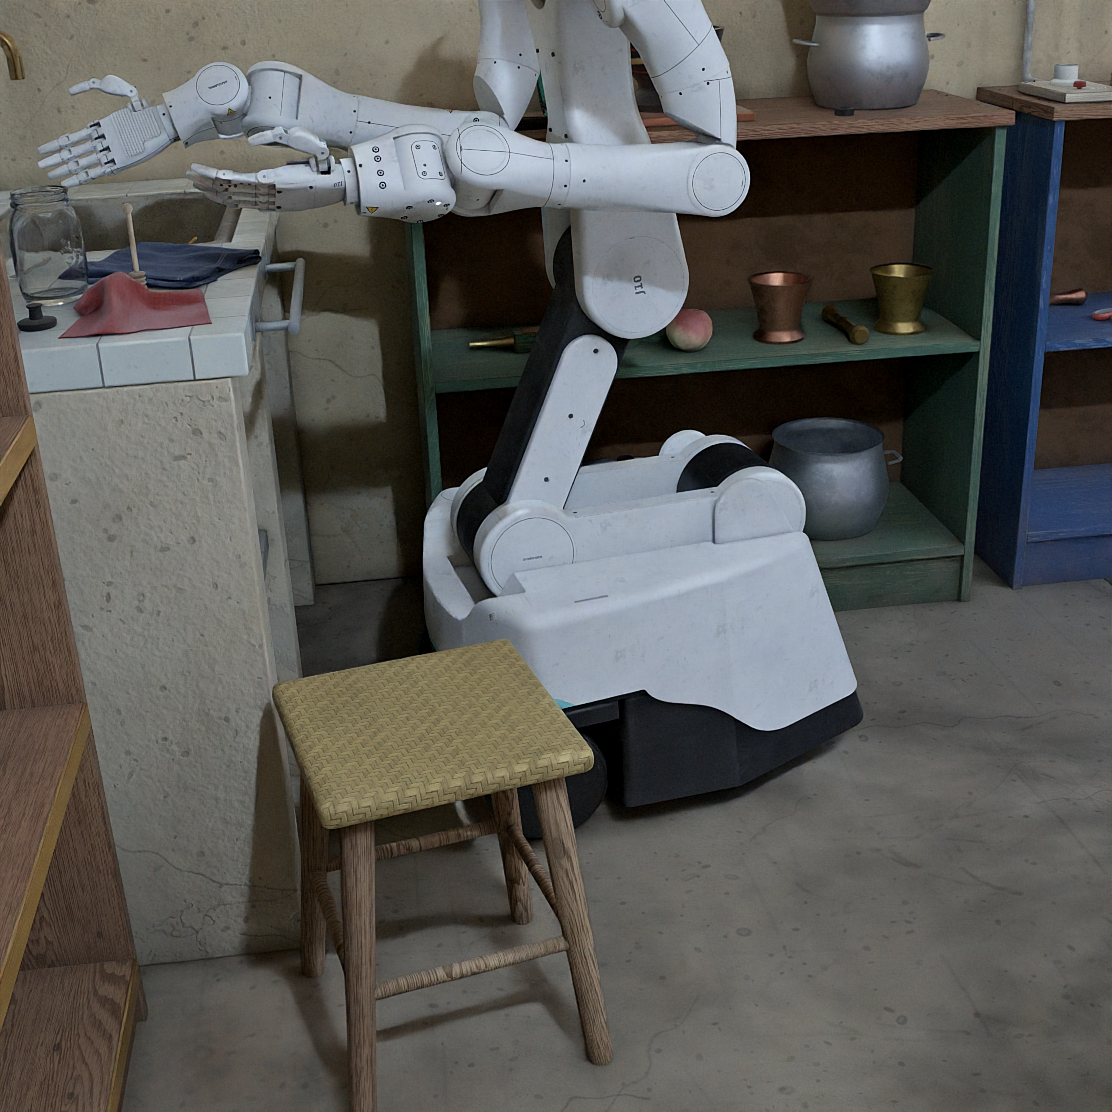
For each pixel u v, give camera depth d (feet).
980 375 8.671
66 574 5.572
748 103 8.786
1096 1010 5.818
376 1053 5.782
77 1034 5.467
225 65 6.551
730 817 7.190
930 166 9.082
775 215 9.302
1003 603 9.229
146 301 5.639
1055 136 8.257
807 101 8.770
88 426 5.358
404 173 5.582
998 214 8.293
